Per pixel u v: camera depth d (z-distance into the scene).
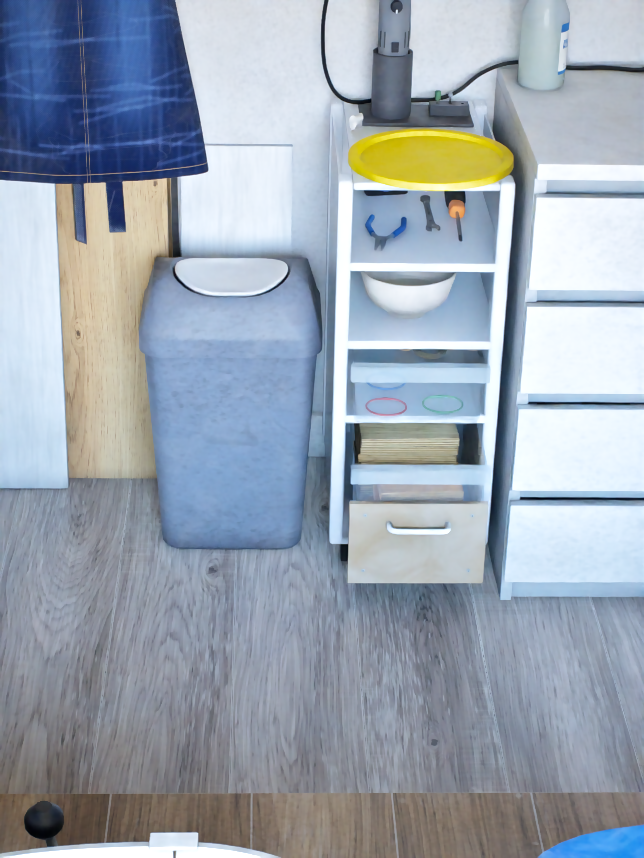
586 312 2.547
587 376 2.597
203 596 2.803
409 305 2.685
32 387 3.010
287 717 2.532
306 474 2.890
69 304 2.981
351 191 2.544
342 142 2.888
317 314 2.756
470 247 2.662
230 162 2.933
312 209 2.997
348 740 2.488
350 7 2.832
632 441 2.653
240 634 2.713
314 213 3.000
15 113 2.740
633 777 2.429
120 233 2.929
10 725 2.503
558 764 2.450
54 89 2.708
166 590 2.817
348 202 2.551
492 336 2.662
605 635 2.730
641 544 2.742
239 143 2.937
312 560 2.904
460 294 2.823
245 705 2.555
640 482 2.688
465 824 2.334
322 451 3.208
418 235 2.701
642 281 2.526
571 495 2.744
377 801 2.372
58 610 2.761
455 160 2.614
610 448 2.657
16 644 2.678
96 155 2.770
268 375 2.749
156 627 2.725
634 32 2.864
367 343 2.664
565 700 2.580
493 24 2.851
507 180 2.553
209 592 2.814
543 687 2.608
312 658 2.661
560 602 2.808
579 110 2.657
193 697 2.569
